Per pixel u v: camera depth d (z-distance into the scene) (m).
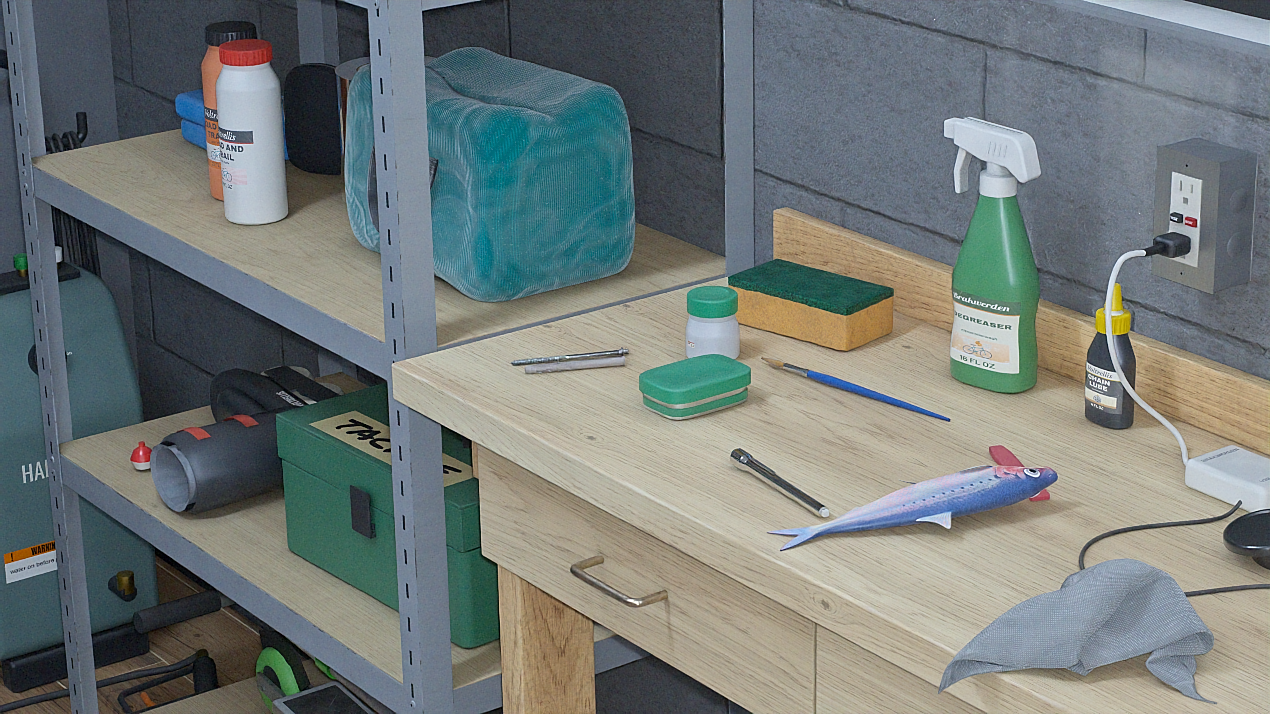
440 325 2.867
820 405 2.582
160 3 4.055
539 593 2.760
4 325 3.940
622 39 3.139
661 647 2.485
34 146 3.477
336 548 3.185
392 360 2.809
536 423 2.553
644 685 3.398
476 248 2.901
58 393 3.589
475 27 3.381
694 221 3.103
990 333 2.588
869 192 2.846
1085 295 2.623
